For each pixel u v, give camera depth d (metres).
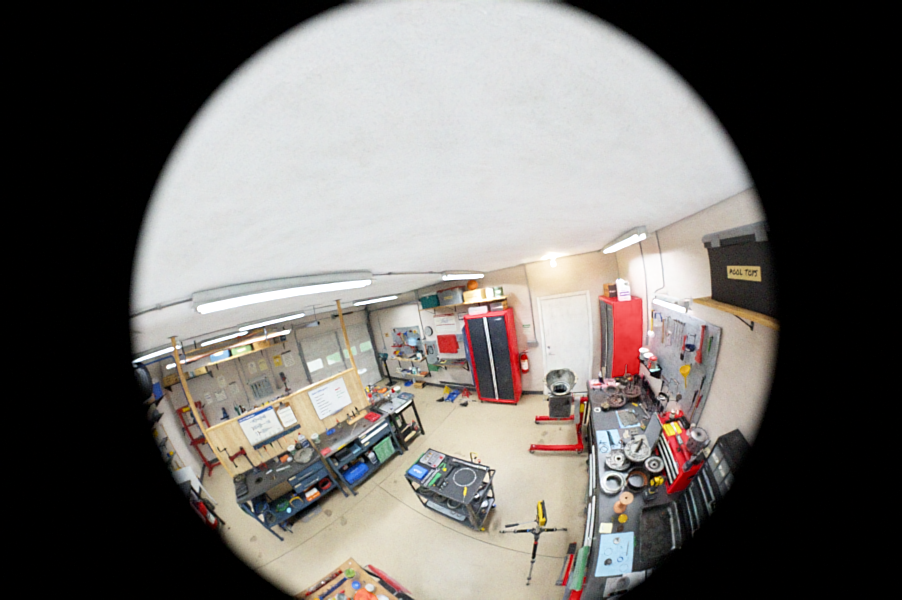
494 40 0.060
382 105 0.152
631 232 1.074
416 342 5.014
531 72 0.106
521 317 3.480
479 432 2.852
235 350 2.143
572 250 2.141
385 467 2.214
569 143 0.265
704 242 0.287
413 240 0.864
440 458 1.549
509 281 3.472
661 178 0.287
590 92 0.112
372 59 0.070
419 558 0.783
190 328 0.583
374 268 1.250
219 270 0.324
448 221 0.713
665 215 0.621
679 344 0.862
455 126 0.229
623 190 0.448
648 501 0.369
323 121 0.137
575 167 0.360
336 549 0.685
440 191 0.465
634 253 1.664
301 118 0.111
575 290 2.870
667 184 0.305
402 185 0.393
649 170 0.274
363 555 0.712
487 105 0.182
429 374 5.034
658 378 1.172
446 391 4.602
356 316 5.600
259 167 0.143
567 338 3.082
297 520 0.873
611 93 0.095
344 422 2.230
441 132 0.240
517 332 3.574
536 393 3.559
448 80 0.128
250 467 0.859
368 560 0.663
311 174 0.236
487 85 0.140
